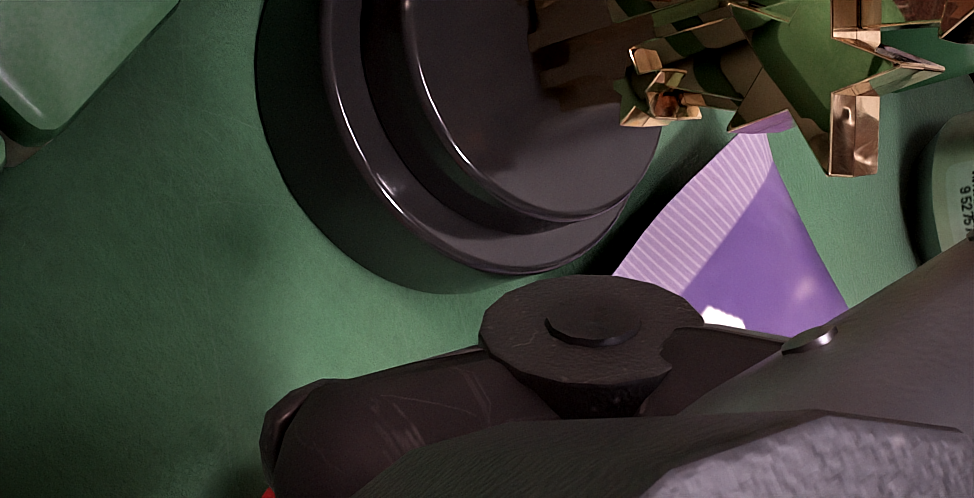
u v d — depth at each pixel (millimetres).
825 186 294
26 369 157
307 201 188
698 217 234
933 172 311
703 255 229
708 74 158
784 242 244
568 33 177
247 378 180
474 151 174
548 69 184
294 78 180
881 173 314
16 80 121
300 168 185
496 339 76
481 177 174
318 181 183
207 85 183
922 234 316
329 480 67
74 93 125
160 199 175
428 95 170
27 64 122
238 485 176
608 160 193
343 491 67
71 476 159
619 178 194
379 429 68
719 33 156
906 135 328
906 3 137
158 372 170
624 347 74
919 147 332
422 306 204
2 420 153
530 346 75
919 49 306
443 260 186
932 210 309
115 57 129
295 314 187
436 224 182
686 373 71
